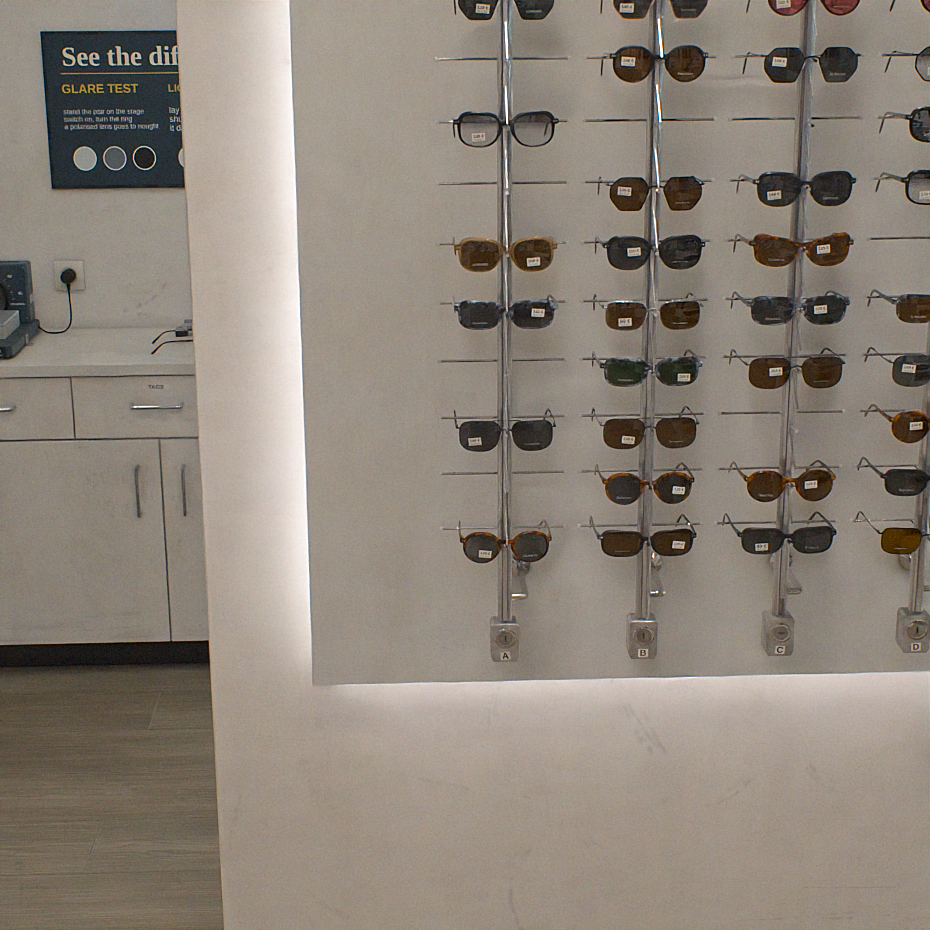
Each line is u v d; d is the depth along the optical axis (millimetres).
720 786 2740
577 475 2488
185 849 3643
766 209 2389
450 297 2406
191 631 4526
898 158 2376
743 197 2383
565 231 2386
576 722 2698
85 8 4517
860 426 2484
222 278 2475
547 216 2379
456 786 2721
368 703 2674
